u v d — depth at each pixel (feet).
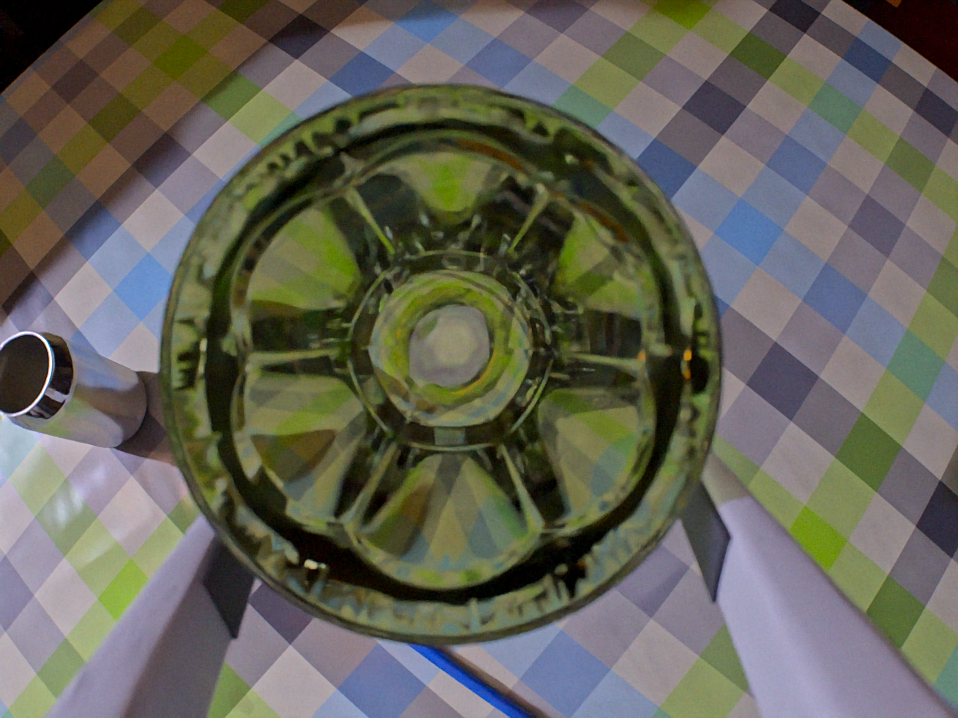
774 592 0.231
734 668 1.226
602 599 1.284
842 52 1.696
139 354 1.479
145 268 1.548
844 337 1.432
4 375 1.153
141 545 1.342
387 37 1.740
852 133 1.606
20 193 1.645
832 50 1.698
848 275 1.479
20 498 1.378
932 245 1.498
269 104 1.684
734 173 1.572
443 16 1.758
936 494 1.310
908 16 3.046
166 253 1.558
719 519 0.278
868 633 0.202
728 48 1.699
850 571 1.272
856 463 1.343
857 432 1.364
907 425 1.362
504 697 1.211
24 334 1.104
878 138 1.600
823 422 1.375
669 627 1.260
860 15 1.746
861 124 1.615
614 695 1.223
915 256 1.490
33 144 1.697
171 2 1.842
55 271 1.559
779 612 0.222
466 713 1.223
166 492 1.377
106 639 0.234
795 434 1.370
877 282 1.472
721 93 1.649
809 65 1.679
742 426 1.380
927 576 1.255
